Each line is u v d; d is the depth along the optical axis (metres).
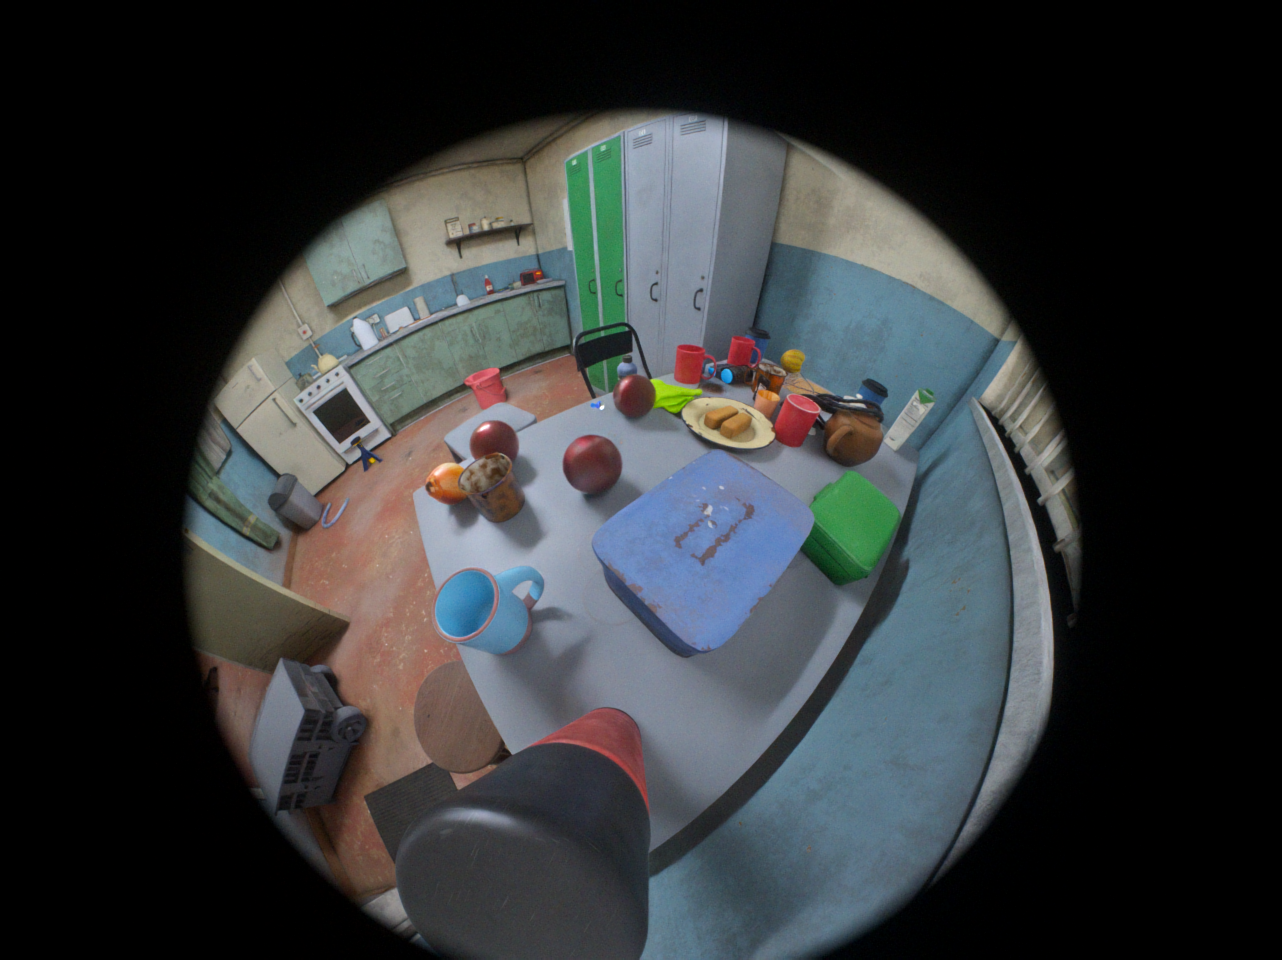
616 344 1.034
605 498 0.425
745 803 0.237
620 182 0.562
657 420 0.545
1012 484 0.138
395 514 1.414
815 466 0.475
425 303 1.510
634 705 0.270
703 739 0.248
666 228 0.673
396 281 1.212
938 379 0.556
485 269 1.653
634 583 0.240
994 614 0.121
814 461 0.484
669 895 0.148
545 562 0.366
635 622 0.321
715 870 0.156
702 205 0.507
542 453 0.493
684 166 0.387
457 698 0.516
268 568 0.949
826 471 0.469
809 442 0.520
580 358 0.923
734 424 0.481
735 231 0.586
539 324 2.133
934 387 0.589
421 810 0.612
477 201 1.012
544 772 0.062
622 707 0.269
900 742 0.139
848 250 0.488
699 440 0.507
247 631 0.507
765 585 0.236
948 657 0.153
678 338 1.098
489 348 2.020
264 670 0.661
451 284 1.577
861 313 0.651
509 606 0.249
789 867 0.112
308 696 0.553
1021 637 0.070
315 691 0.611
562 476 0.455
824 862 0.095
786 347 1.046
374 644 0.973
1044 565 0.075
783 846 0.138
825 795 0.160
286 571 1.122
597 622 0.321
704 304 0.863
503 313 1.830
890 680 0.216
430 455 1.725
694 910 0.115
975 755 0.065
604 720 0.171
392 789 0.635
